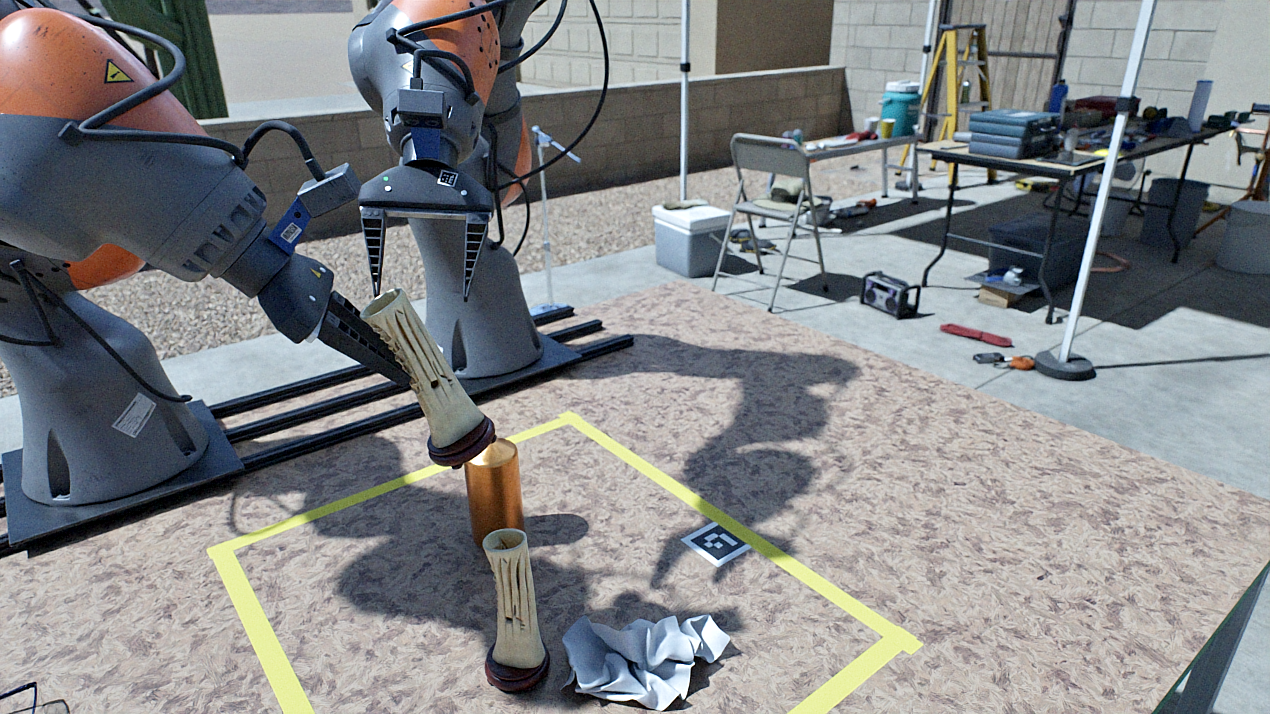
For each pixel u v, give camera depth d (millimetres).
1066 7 6180
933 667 829
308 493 1139
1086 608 906
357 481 1166
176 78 587
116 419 1076
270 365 3285
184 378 3181
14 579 975
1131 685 805
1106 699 789
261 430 1293
